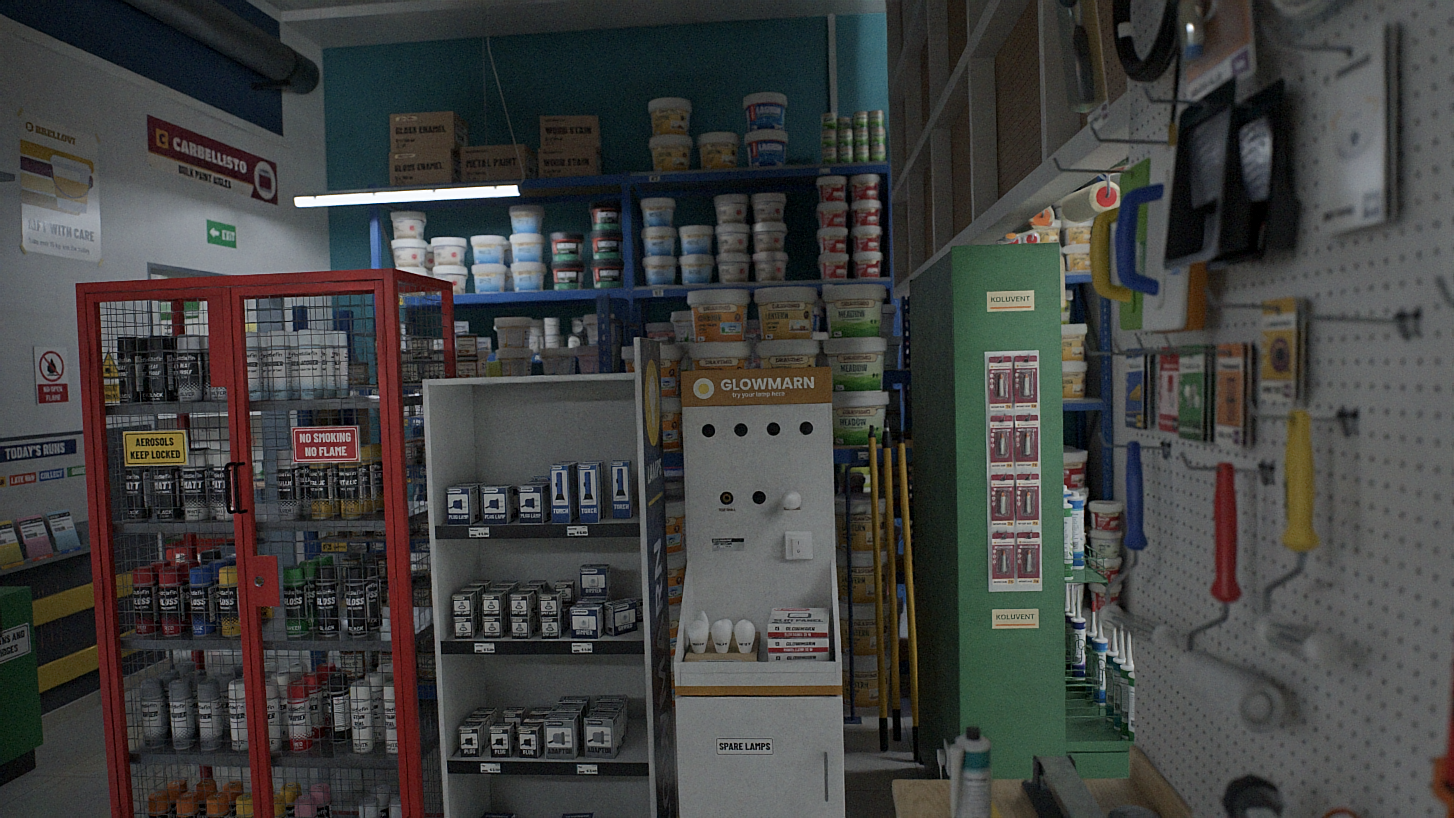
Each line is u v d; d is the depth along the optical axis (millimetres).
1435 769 773
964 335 2560
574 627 2654
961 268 2552
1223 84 1044
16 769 3715
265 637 2740
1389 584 892
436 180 6395
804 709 2471
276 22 6356
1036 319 2543
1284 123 1068
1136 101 1543
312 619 2667
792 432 2793
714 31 6753
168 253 5211
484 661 3007
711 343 4275
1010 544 2558
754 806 2493
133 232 4929
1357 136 882
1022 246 2537
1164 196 1284
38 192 4285
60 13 4424
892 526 4035
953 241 3508
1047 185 2167
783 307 4228
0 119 4072
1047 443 2555
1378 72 845
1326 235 989
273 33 6317
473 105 6914
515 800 3019
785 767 2482
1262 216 1119
